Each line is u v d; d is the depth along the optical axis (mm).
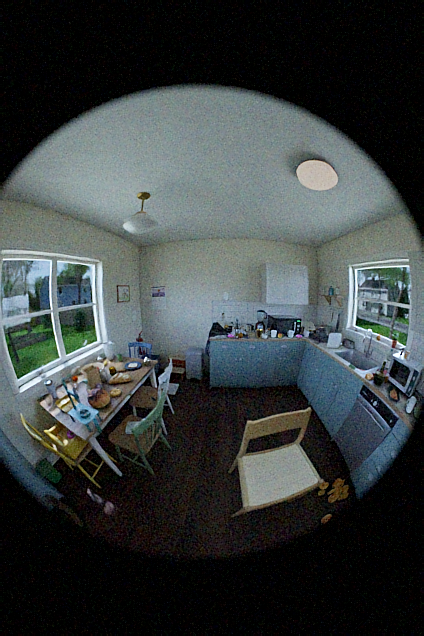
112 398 1004
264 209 1280
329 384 1218
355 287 1290
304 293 2060
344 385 940
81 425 636
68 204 736
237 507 473
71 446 526
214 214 1541
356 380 775
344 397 892
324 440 894
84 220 1162
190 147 480
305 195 794
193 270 2589
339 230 1143
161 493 638
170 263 2624
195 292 2663
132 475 779
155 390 1624
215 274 2545
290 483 379
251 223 1710
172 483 765
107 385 1176
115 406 918
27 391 587
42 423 632
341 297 1490
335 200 636
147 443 794
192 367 2599
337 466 460
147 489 656
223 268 2501
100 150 306
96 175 547
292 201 973
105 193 829
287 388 2106
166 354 3003
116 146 330
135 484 683
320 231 1410
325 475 451
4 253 330
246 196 1083
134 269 2566
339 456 564
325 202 753
